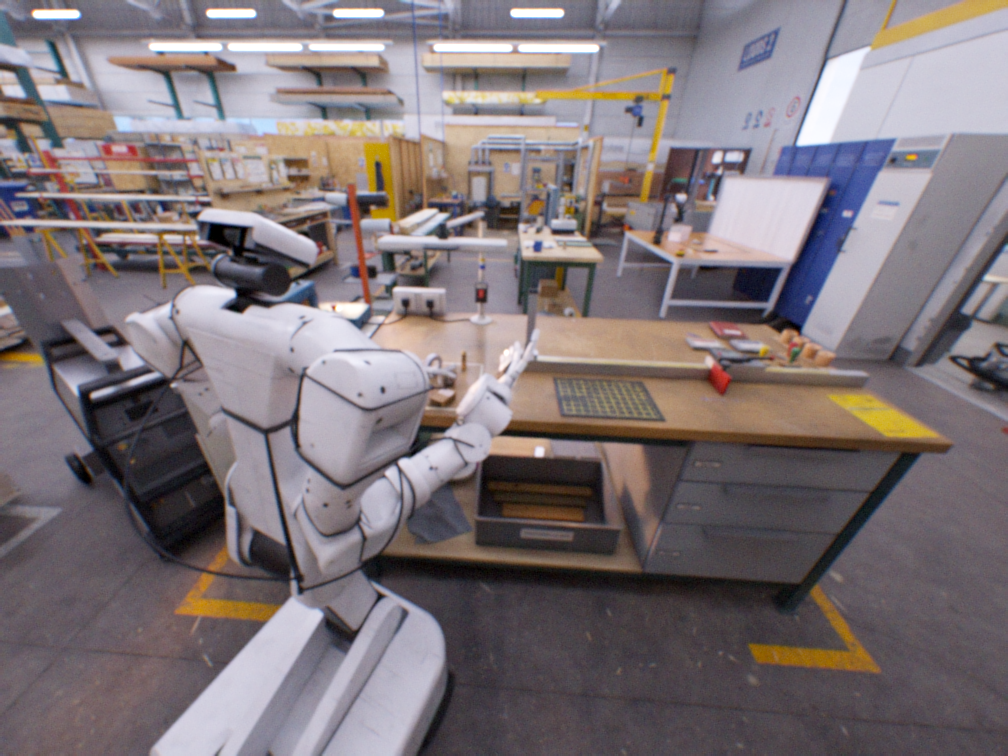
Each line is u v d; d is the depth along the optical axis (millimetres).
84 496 1892
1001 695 1233
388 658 976
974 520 1861
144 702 1178
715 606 1472
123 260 6302
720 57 11359
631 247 8180
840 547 1256
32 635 1337
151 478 1464
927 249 2961
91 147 11068
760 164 9312
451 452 701
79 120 10772
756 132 9522
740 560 1317
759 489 1130
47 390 2746
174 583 1512
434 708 978
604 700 1205
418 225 4874
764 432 1011
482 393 755
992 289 3326
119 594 1470
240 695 902
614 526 1371
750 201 4629
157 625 1374
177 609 1425
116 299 4550
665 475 1246
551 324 1677
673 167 9346
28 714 1146
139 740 1101
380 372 439
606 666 1288
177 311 558
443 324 1653
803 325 3866
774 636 1380
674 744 1115
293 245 507
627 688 1234
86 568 1560
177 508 1581
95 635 1341
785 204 4052
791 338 1501
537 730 1138
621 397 1146
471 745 1106
